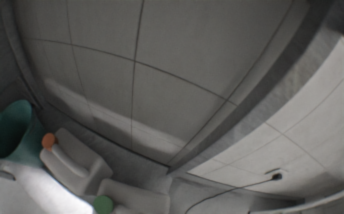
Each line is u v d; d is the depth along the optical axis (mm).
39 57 294
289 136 217
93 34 194
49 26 184
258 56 141
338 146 131
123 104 343
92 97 371
